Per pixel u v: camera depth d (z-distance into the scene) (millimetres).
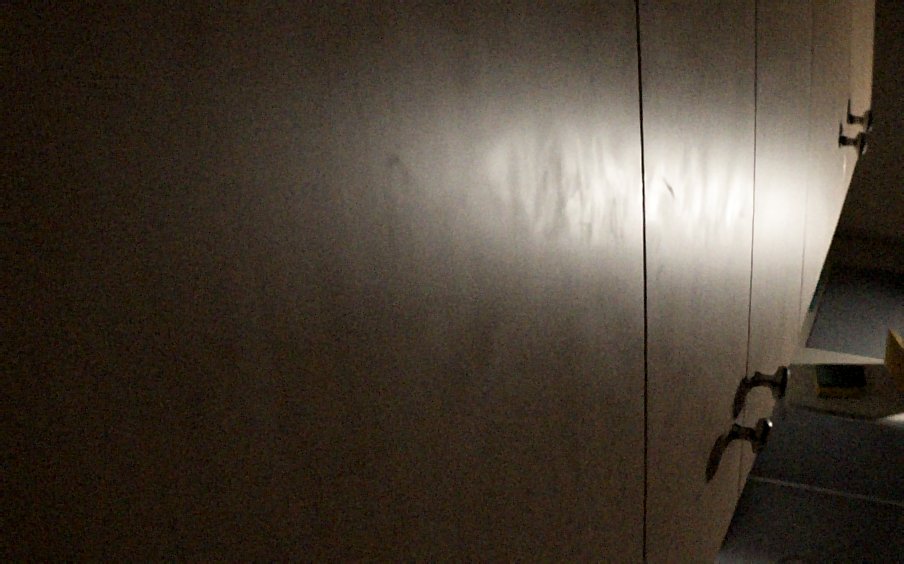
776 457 2084
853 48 1472
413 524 390
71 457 231
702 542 911
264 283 288
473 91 385
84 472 235
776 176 980
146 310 247
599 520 607
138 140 237
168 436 260
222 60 259
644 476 690
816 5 1102
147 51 235
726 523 1009
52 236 217
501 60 403
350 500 346
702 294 759
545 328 483
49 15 207
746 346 953
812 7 1077
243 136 271
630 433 638
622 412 615
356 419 343
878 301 2302
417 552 397
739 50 772
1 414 210
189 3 245
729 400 916
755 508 2049
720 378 864
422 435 387
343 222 320
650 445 686
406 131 346
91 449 236
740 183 830
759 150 887
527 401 476
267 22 273
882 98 2378
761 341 1026
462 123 381
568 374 520
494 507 459
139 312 245
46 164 213
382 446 361
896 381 2049
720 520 975
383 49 326
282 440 306
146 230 244
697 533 882
